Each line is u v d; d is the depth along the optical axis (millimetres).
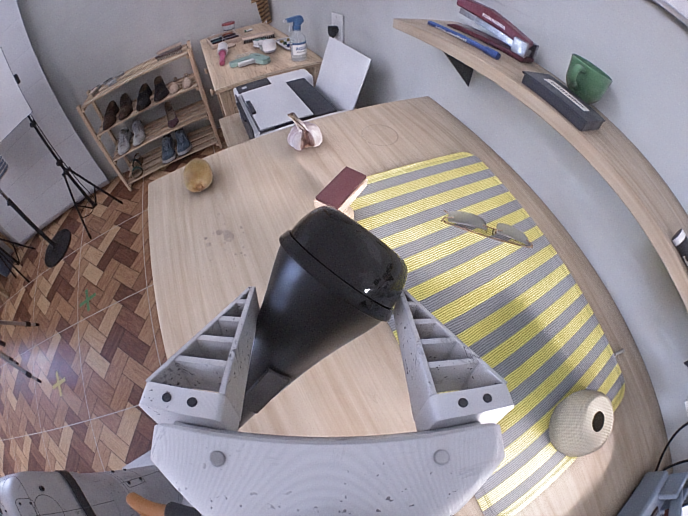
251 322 148
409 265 338
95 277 1299
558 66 257
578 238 359
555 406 241
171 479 63
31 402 842
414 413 119
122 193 1635
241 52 1027
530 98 221
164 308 313
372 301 134
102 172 1523
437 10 391
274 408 261
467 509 196
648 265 233
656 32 81
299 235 142
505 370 270
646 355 247
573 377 255
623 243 273
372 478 72
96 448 820
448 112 523
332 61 714
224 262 346
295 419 256
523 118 371
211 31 1288
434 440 82
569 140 201
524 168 419
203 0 1077
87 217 1541
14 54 452
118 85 1045
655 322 228
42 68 733
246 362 134
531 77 209
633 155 185
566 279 324
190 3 1052
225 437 80
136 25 975
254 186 410
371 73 720
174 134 1775
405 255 345
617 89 189
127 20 910
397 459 77
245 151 454
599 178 282
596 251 328
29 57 560
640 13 84
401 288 149
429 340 129
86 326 1144
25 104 540
